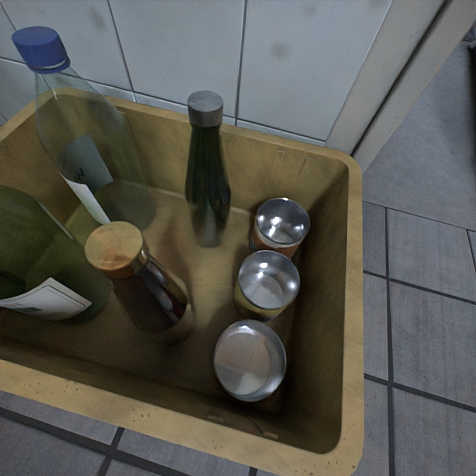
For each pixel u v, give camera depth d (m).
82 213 0.419
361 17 0.227
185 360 0.322
